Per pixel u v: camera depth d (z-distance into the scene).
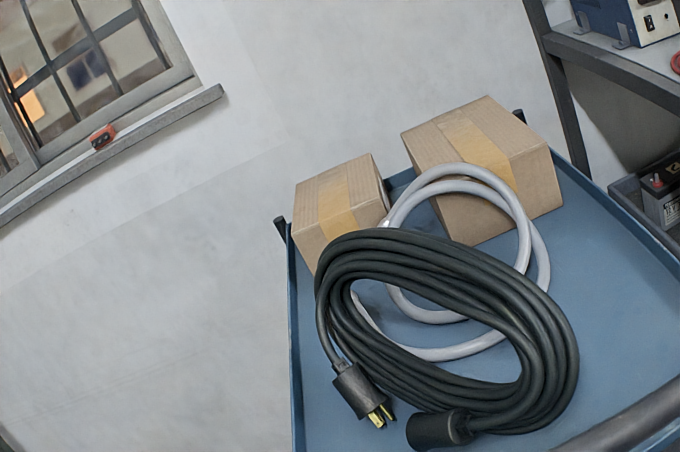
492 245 0.744
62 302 1.165
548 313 0.424
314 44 0.984
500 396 0.460
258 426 1.366
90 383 1.270
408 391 0.541
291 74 1.004
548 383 0.416
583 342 0.533
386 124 1.062
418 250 0.504
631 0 0.693
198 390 1.300
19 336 1.196
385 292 0.762
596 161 1.133
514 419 0.426
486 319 0.443
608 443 0.245
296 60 0.994
